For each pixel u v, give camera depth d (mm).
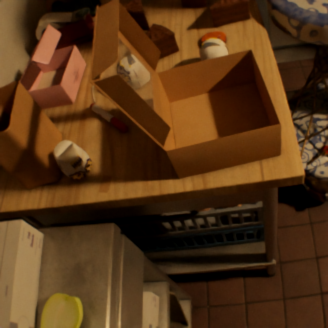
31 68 795
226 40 870
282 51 2034
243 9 872
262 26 873
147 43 655
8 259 604
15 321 551
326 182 1325
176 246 1288
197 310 1400
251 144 624
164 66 881
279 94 741
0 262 605
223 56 705
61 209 753
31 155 683
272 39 1990
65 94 867
